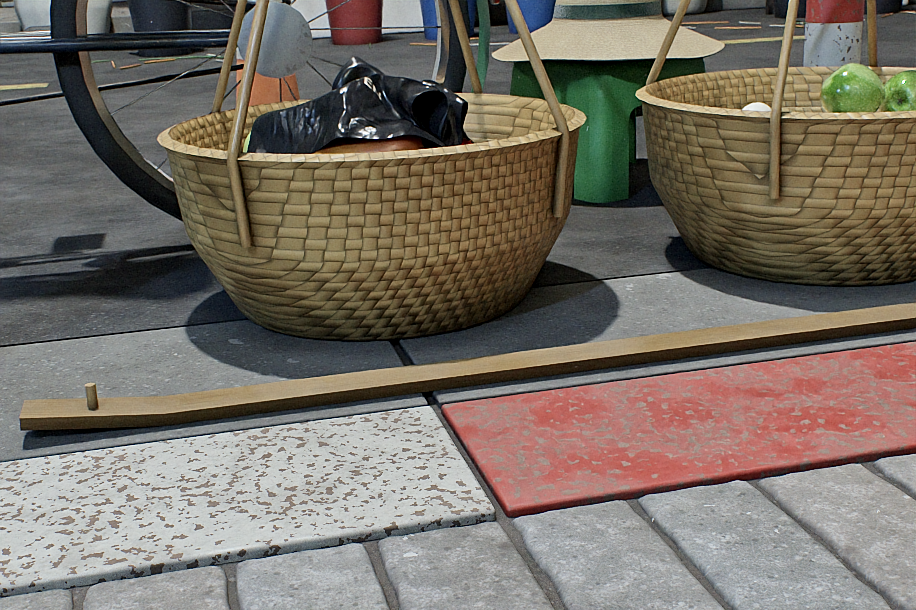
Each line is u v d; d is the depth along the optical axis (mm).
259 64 1529
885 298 1297
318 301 1182
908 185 1247
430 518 839
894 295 1306
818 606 715
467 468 916
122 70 4318
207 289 1439
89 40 1499
